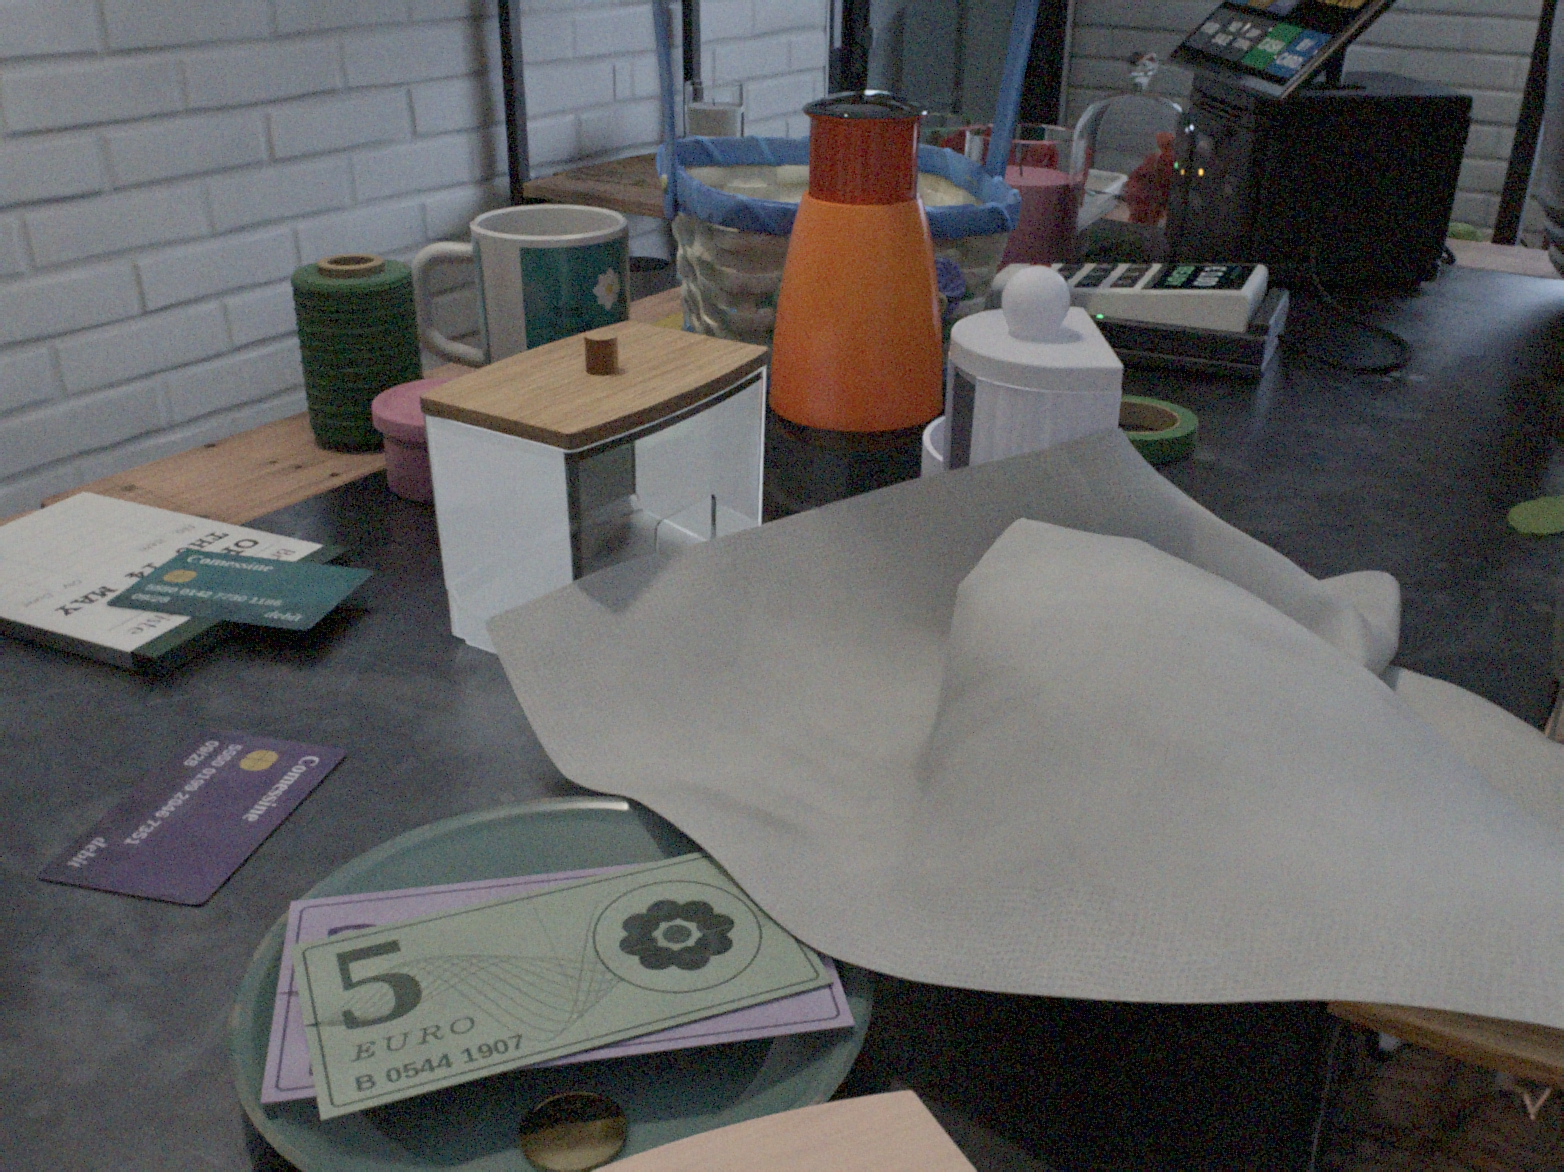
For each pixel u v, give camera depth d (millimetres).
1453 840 335
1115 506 505
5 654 553
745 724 508
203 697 527
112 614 566
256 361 1688
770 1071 356
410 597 600
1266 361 875
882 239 631
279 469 725
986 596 419
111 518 648
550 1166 329
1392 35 2913
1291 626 398
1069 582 410
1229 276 896
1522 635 582
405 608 592
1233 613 394
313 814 463
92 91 1448
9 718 512
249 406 1699
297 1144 321
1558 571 636
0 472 1468
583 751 484
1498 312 1014
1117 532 508
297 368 1739
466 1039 343
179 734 504
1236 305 864
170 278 1570
